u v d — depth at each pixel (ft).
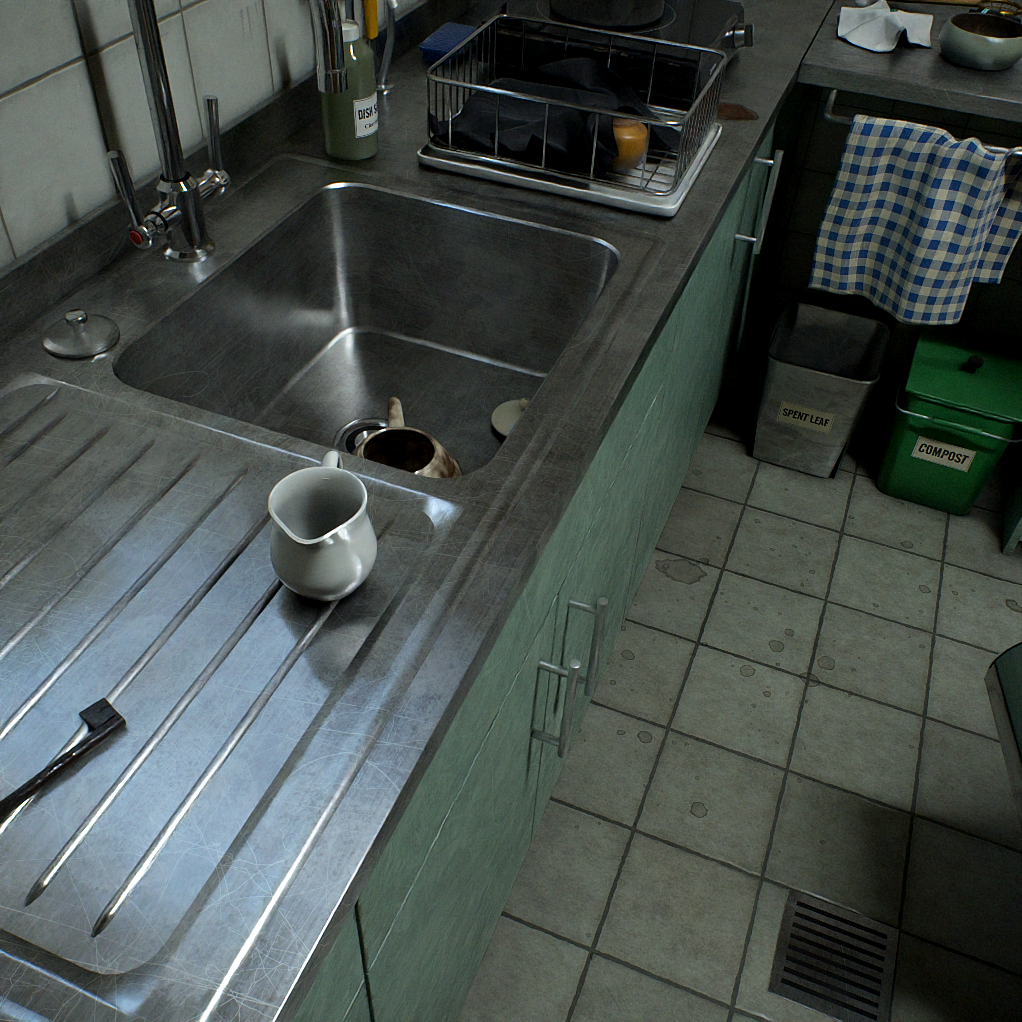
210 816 1.967
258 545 2.504
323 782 2.006
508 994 4.456
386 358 4.150
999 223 5.230
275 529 2.244
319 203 3.877
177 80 3.519
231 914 1.808
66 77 3.051
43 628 2.285
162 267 3.393
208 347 3.446
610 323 3.257
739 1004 4.469
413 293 4.119
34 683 2.175
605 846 4.990
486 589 2.414
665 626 6.042
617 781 5.259
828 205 5.358
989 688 4.077
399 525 2.577
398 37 4.830
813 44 5.318
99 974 1.741
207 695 2.173
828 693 5.735
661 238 3.684
